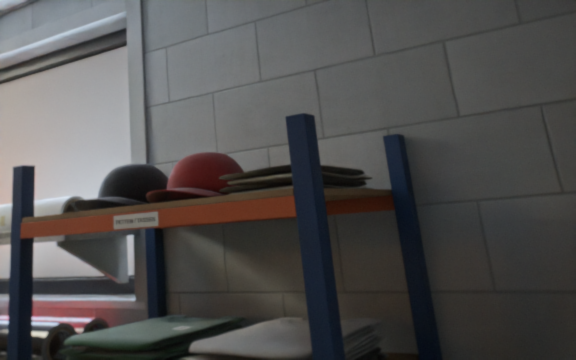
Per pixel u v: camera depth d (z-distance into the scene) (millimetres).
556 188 1103
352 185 1200
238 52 1587
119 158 1929
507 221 1138
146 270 1562
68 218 1181
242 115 1537
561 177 1102
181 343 1161
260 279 1410
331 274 871
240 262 1451
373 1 1393
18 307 1207
